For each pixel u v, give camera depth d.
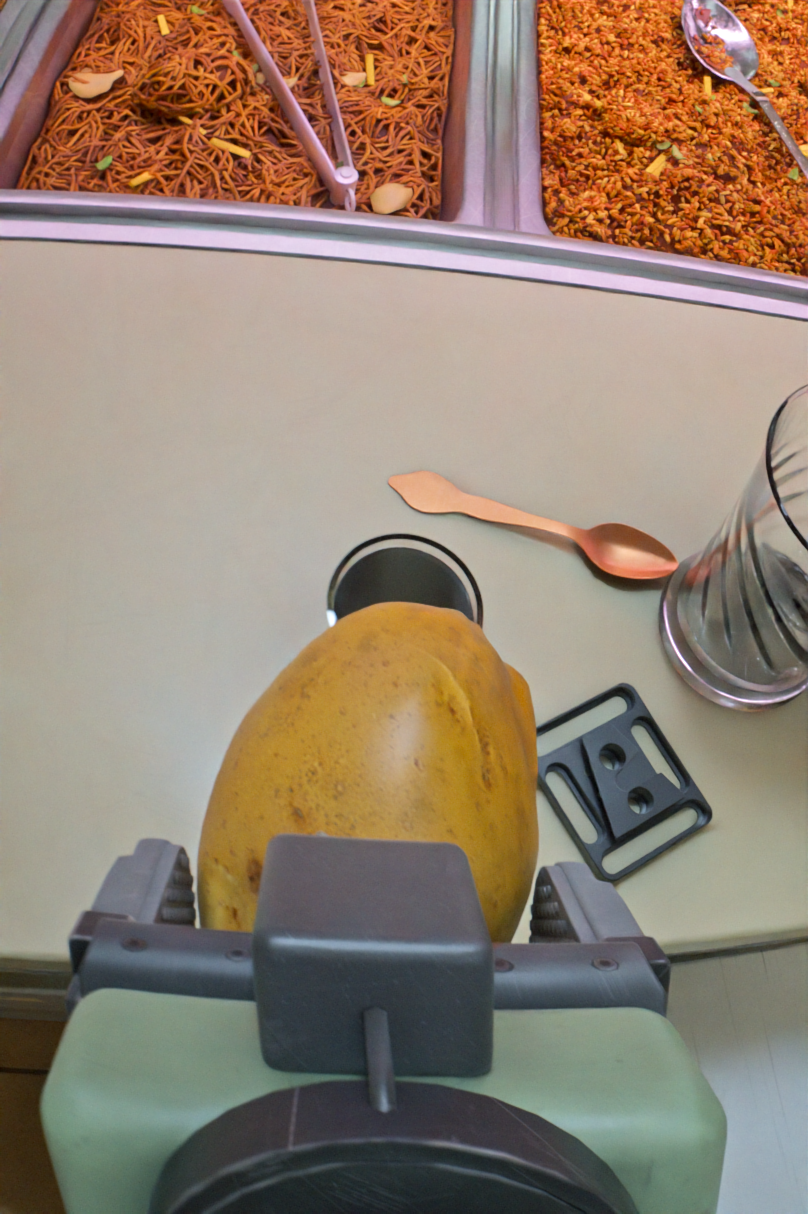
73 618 0.294
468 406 0.408
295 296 0.392
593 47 0.685
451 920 0.124
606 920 0.191
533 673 0.369
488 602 0.374
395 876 0.133
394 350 0.404
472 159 0.582
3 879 0.245
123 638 0.300
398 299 0.416
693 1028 0.509
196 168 0.522
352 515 0.363
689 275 0.506
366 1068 0.114
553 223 0.593
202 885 0.190
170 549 0.322
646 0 0.719
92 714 0.284
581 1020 0.141
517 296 0.446
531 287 0.452
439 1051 0.118
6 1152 0.692
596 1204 0.104
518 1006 0.145
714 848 0.369
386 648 0.210
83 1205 0.090
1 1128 0.702
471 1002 0.119
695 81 0.729
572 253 0.474
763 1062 0.515
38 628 0.285
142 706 0.294
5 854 0.248
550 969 0.156
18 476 0.302
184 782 0.291
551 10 0.685
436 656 0.212
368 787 0.190
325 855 0.134
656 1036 0.140
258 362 0.371
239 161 0.546
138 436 0.333
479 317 0.431
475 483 0.394
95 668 0.291
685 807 0.371
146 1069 0.101
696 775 0.380
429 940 0.117
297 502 0.355
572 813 0.351
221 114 0.543
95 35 0.531
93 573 0.304
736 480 0.453
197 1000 0.120
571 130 0.635
